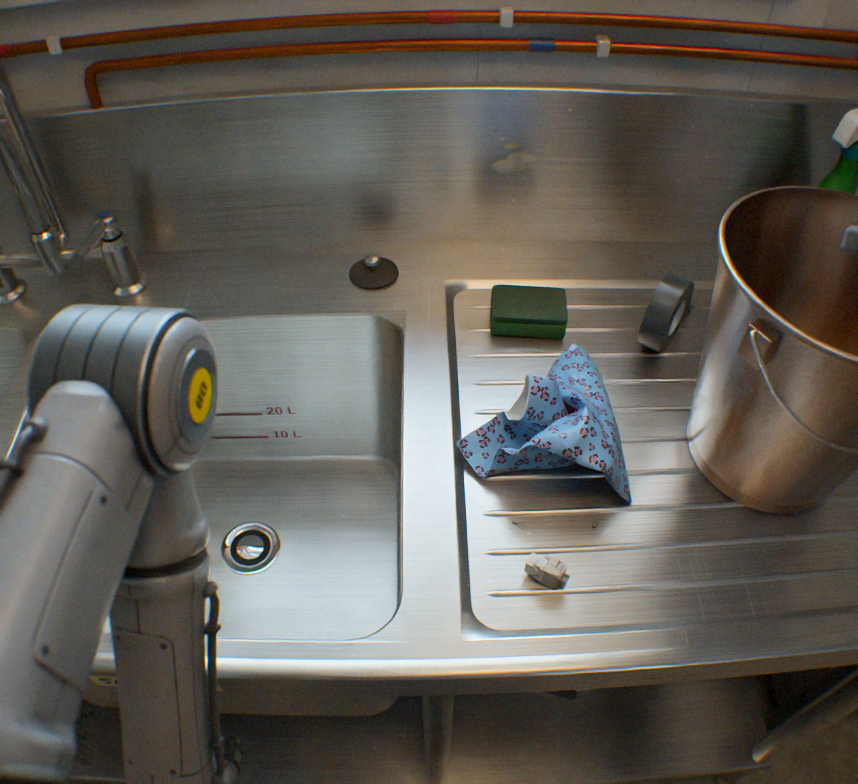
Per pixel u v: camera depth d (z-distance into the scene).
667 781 1.317
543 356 0.856
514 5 0.748
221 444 1.091
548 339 0.877
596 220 0.973
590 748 1.179
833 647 0.599
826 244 0.678
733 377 0.611
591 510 0.711
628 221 0.974
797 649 0.599
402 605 0.642
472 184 0.927
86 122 0.830
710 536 0.690
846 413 0.541
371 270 0.942
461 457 0.758
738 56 0.780
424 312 0.901
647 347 0.867
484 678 0.599
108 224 0.855
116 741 1.181
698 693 1.236
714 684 1.246
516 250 0.986
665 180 0.920
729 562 0.670
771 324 0.530
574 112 0.844
